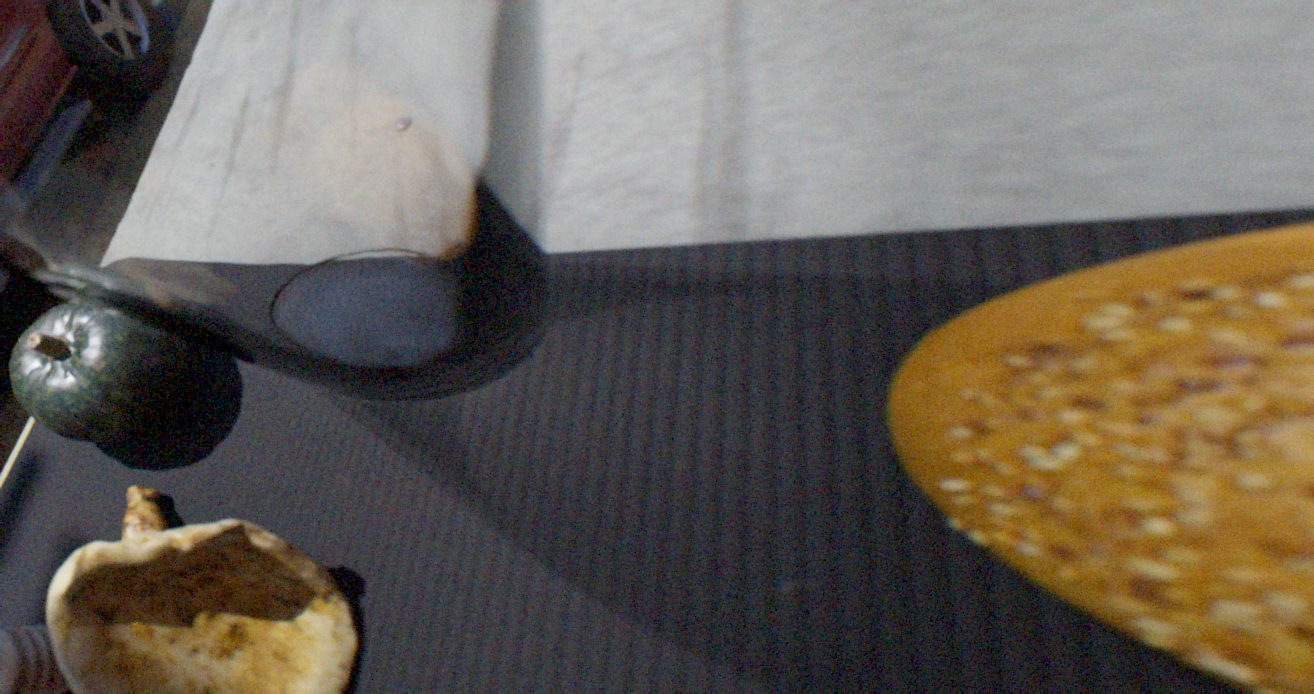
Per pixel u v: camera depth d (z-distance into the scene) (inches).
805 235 3.25
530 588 3.18
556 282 4.02
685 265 3.50
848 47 3.62
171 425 6.15
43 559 6.46
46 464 7.52
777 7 4.08
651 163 4.11
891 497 2.46
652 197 3.97
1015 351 2.01
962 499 2.03
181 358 5.63
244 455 5.19
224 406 5.72
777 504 2.69
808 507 2.62
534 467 3.49
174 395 5.59
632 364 3.42
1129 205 2.51
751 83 3.92
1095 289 1.98
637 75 4.58
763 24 4.08
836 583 2.44
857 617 2.36
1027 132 2.85
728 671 2.52
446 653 3.29
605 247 4.02
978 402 2.03
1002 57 3.07
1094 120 2.71
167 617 3.86
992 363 2.06
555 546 3.20
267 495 4.77
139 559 3.61
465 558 3.48
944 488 2.10
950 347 2.21
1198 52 2.60
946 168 2.99
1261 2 2.55
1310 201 2.20
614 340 3.56
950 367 2.16
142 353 5.40
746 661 2.50
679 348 3.29
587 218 4.22
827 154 3.39
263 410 5.32
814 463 2.68
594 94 4.77
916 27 3.42
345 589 3.89
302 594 3.80
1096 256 2.43
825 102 3.54
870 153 3.25
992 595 2.17
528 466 3.51
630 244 3.91
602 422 3.36
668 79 4.37
